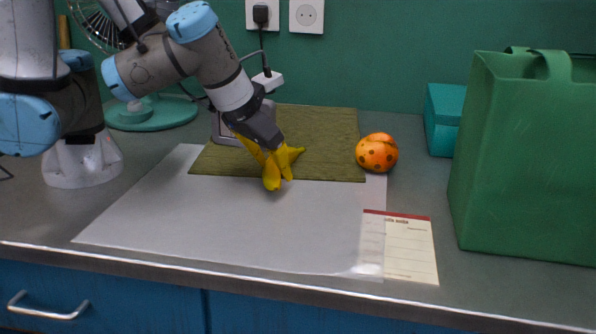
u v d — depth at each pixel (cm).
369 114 107.1
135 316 62.0
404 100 110.2
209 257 56.5
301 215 65.9
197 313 59.4
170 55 54.3
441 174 79.2
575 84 48.2
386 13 102.3
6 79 52.3
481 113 54.9
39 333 69.4
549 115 49.2
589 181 51.2
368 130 97.6
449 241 61.0
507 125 50.7
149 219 64.0
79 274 60.4
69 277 61.1
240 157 82.5
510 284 53.5
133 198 69.1
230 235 60.9
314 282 52.8
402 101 110.4
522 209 54.8
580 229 54.3
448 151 84.6
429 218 65.4
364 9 102.8
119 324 63.3
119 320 63.0
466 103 63.2
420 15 101.1
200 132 94.1
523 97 49.2
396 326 53.8
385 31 104.1
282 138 63.8
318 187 73.7
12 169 76.9
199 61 55.2
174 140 89.9
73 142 69.8
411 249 58.6
